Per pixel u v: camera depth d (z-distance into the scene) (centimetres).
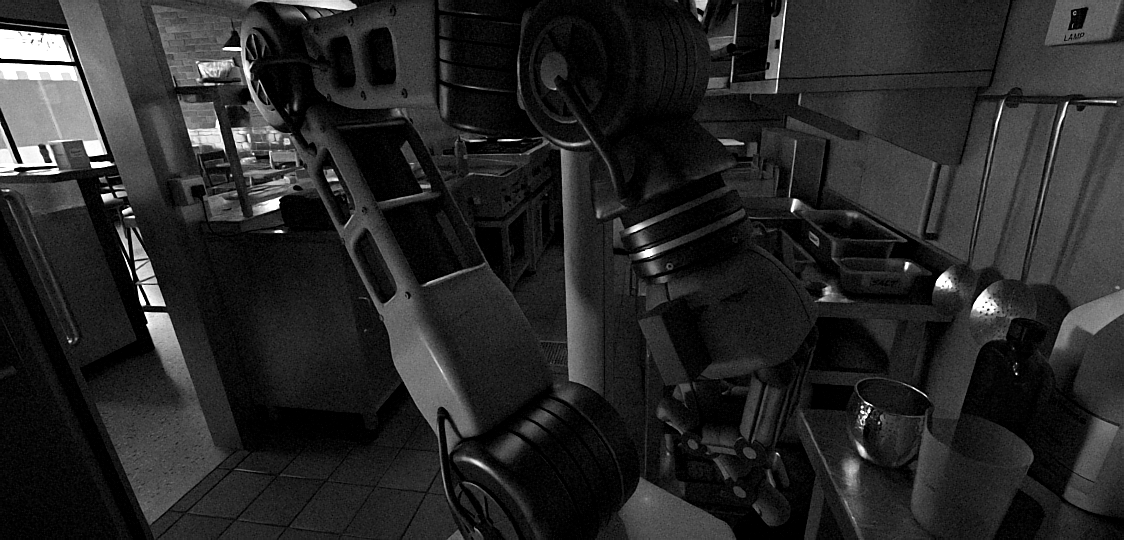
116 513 79.8
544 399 37.3
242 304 185.2
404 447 195.9
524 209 346.1
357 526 160.3
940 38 92.8
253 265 177.9
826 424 71.7
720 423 23.1
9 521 85.9
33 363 69.3
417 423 210.0
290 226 175.3
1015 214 87.0
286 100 36.9
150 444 203.3
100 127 607.5
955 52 93.1
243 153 610.1
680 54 20.8
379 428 207.7
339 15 31.8
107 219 257.4
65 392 72.3
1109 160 69.6
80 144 250.9
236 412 193.7
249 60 36.7
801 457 155.5
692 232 20.5
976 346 96.2
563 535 30.2
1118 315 52.1
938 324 108.8
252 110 175.6
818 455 66.6
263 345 190.5
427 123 356.1
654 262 21.4
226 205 199.9
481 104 25.2
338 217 38.9
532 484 30.3
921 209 116.6
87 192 247.8
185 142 169.5
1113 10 64.1
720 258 20.7
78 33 146.3
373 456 191.5
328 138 35.9
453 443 36.0
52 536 84.8
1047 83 80.7
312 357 188.1
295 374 192.8
